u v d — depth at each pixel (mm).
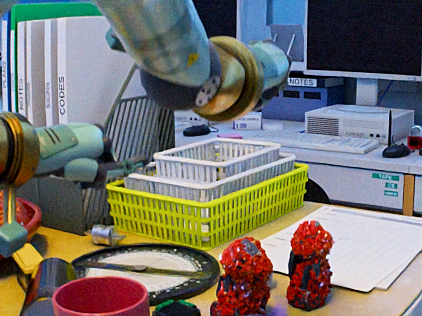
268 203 1013
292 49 2831
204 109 457
